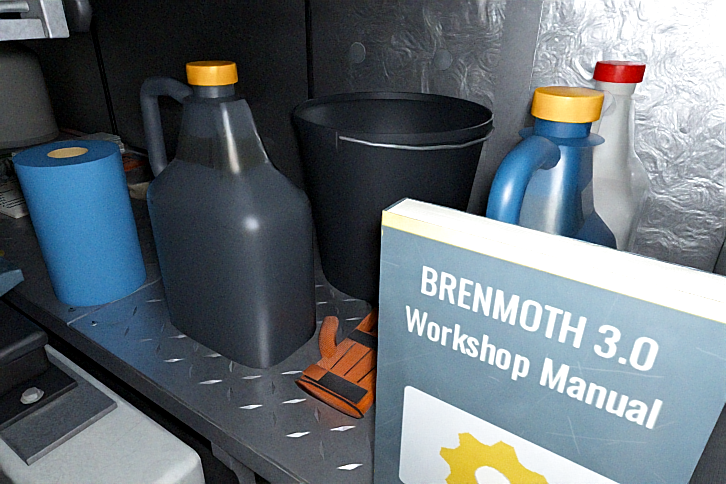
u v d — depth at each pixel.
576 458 0.287
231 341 0.559
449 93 0.774
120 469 0.456
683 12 0.575
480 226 0.283
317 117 0.731
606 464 0.277
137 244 0.713
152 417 0.577
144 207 0.993
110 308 0.674
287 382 0.549
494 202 0.296
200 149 0.510
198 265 0.538
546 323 0.266
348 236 0.644
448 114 0.750
